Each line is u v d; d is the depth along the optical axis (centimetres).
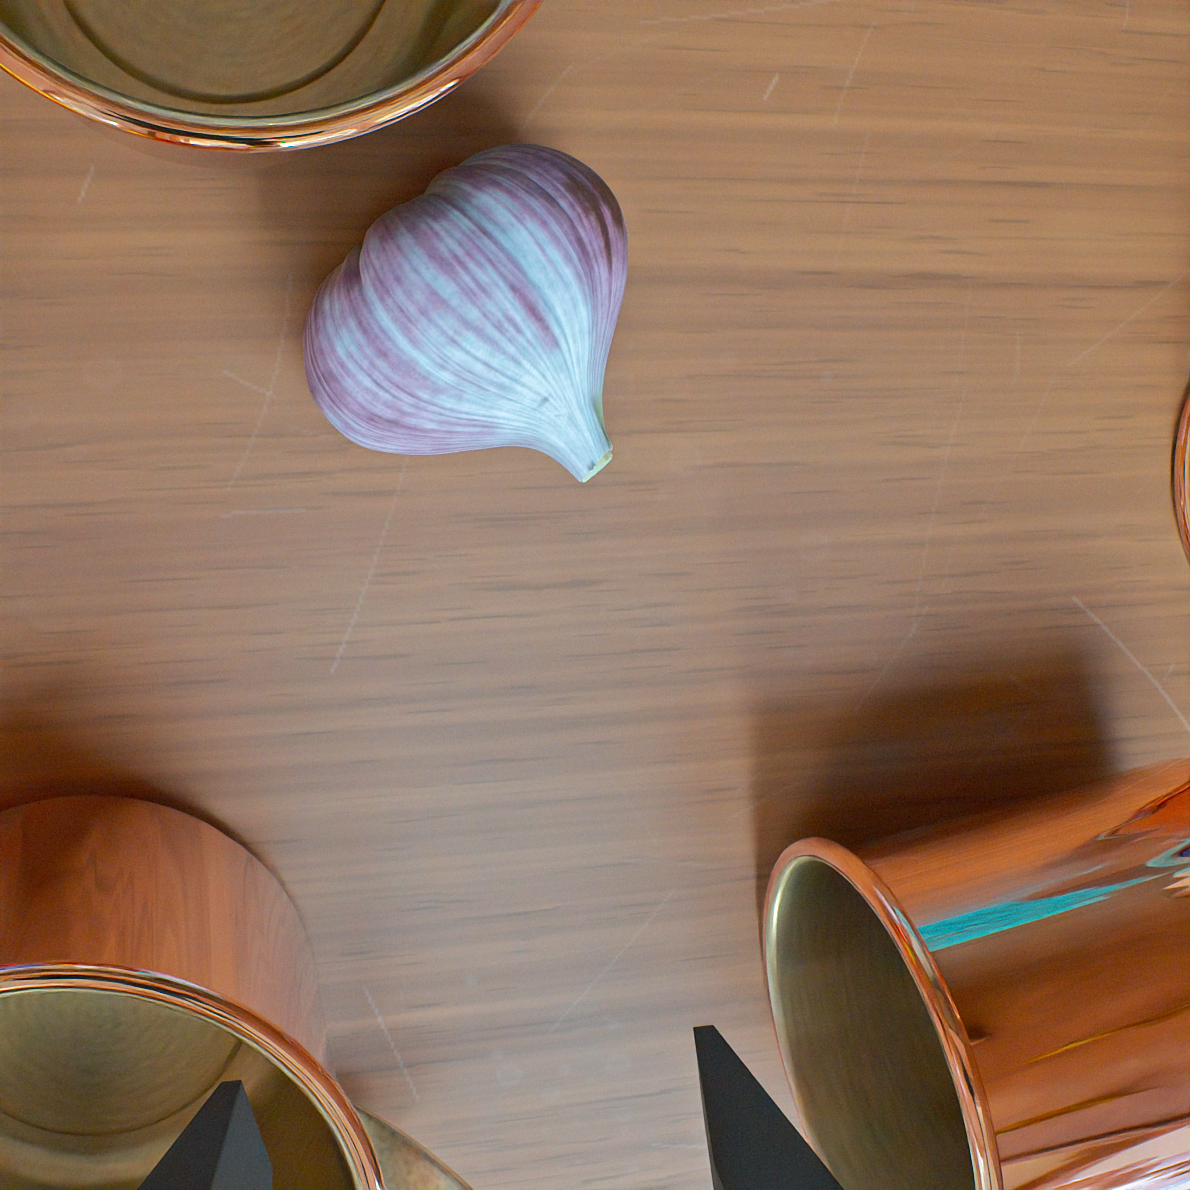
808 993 32.8
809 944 32.5
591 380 25.5
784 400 30.6
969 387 31.5
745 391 30.3
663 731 31.3
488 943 31.3
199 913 24.2
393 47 27.3
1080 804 29.0
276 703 29.2
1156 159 31.6
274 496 28.5
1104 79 30.9
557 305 24.0
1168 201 31.8
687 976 32.5
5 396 27.0
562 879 31.4
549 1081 32.2
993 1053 24.9
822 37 29.3
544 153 24.7
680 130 29.0
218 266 27.5
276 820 29.7
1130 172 31.5
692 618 31.0
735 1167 9.7
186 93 26.6
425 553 29.4
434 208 23.5
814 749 32.2
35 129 26.2
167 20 26.2
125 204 26.9
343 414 24.8
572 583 30.2
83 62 26.1
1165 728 34.3
